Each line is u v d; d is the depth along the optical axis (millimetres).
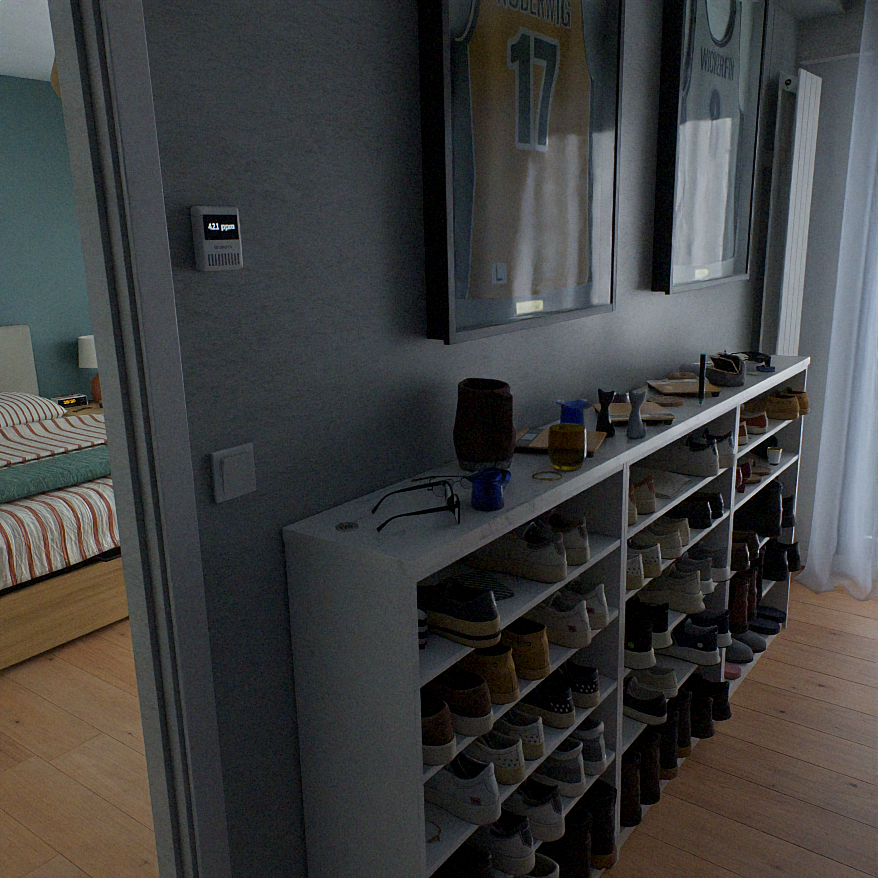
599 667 2005
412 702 1318
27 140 5031
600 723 1940
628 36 2221
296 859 1567
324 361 1460
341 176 1437
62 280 5302
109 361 1182
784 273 3257
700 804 2324
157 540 1229
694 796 2357
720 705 2586
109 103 1088
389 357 1600
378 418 1596
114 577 3437
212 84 1209
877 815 2272
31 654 3195
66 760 2605
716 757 2525
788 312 3373
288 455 1418
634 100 2298
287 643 1474
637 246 2435
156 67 1135
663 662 2464
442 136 1555
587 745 1928
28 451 3975
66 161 5232
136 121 1108
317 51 1360
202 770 1339
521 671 1640
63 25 1080
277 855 1523
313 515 1475
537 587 1649
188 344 1229
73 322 5393
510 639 1636
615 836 2091
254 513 1373
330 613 1393
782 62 3276
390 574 1288
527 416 2049
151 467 1205
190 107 1184
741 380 2530
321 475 1489
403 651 1307
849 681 2924
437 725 1372
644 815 2286
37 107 5055
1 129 4907
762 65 2908
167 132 1160
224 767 1392
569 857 1898
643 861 2123
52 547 3196
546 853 1933
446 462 1796
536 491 1575
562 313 1998
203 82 1196
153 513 1219
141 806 2382
